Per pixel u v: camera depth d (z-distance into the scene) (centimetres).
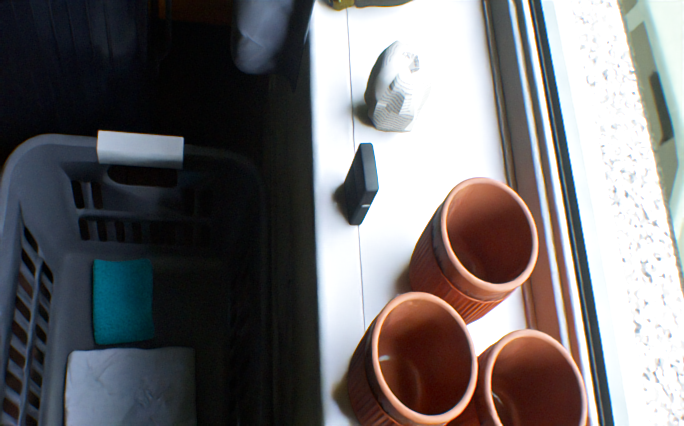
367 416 48.6
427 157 61.1
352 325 54.8
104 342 106.9
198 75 128.5
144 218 106.6
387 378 53.0
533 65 60.0
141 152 93.6
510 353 49.3
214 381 108.4
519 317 56.8
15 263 92.2
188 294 112.8
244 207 101.5
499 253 53.7
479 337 55.8
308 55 64.3
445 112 63.0
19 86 96.0
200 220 107.3
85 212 105.2
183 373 105.7
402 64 56.3
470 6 67.6
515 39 62.1
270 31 67.5
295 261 94.3
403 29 65.7
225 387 107.7
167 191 101.4
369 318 55.2
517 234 51.1
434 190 60.0
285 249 100.1
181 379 105.3
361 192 53.8
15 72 93.4
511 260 51.9
